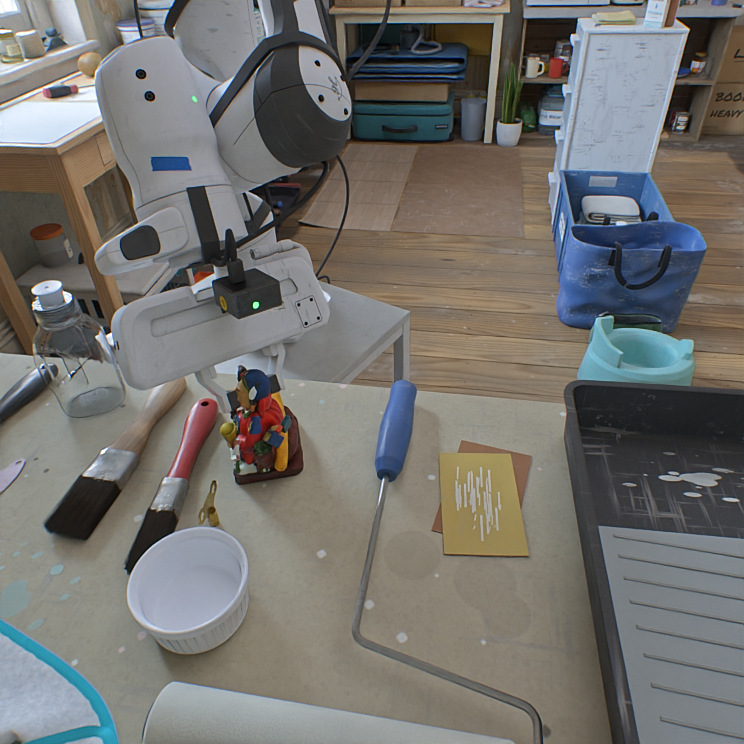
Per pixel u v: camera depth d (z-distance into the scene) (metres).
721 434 0.588
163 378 0.503
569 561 0.497
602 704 0.409
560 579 0.484
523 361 1.988
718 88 3.550
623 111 2.444
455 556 0.503
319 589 0.483
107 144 1.701
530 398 1.842
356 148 3.709
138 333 0.489
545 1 3.328
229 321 0.534
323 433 0.624
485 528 0.522
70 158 1.541
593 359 1.801
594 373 1.805
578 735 0.394
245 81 0.505
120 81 0.471
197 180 0.492
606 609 0.396
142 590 0.453
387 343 1.074
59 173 1.538
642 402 0.579
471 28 3.754
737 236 2.645
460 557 0.503
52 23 2.186
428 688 0.420
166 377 0.505
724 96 3.571
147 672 0.435
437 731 0.361
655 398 0.574
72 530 0.519
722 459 0.574
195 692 0.381
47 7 2.155
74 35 2.203
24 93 1.872
